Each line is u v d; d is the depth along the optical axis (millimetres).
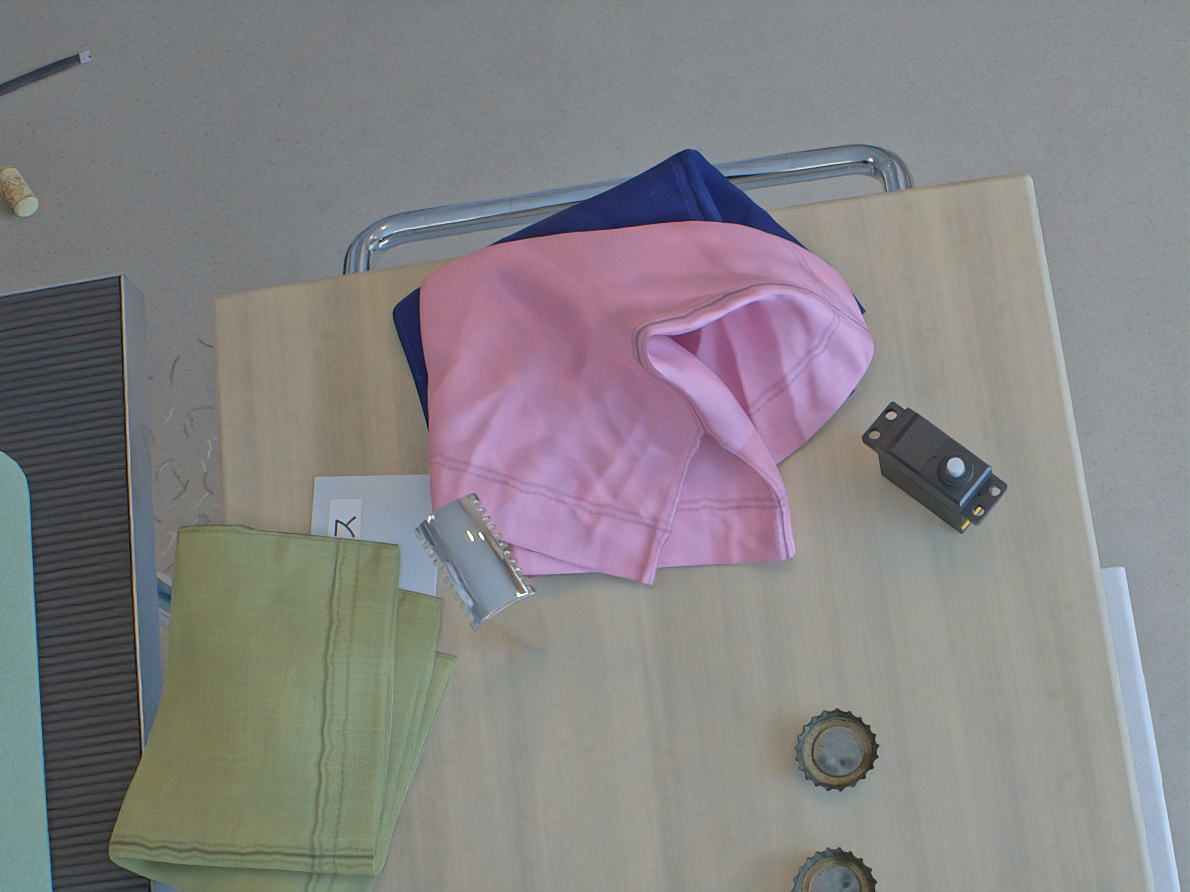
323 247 1761
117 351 905
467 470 841
